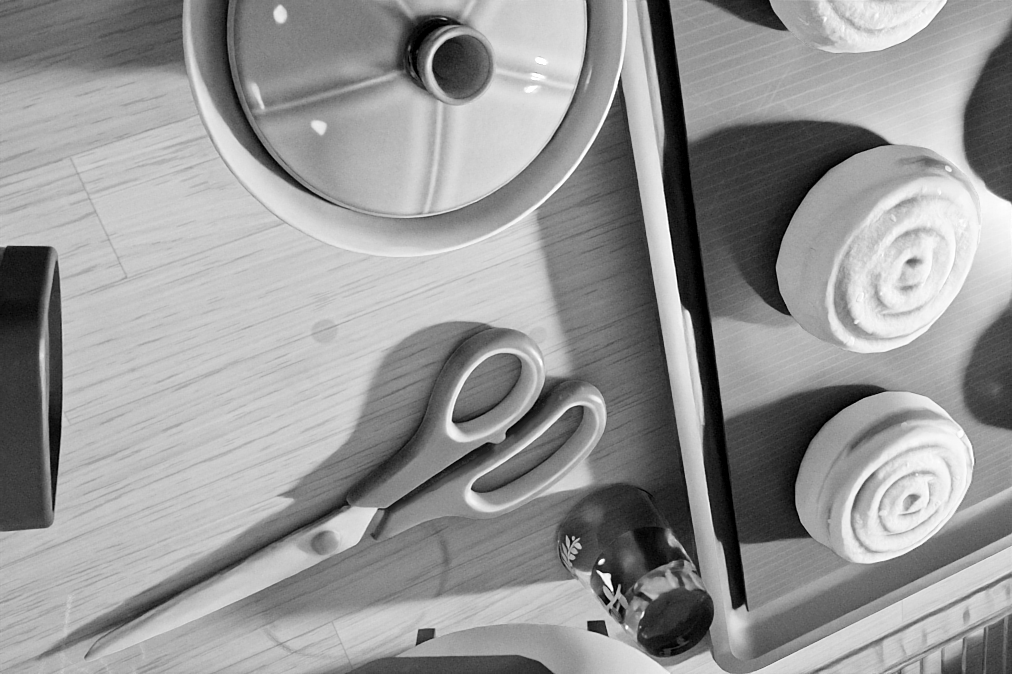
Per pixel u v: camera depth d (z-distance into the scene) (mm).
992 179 398
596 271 358
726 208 359
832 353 408
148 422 322
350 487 360
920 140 376
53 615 340
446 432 351
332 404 343
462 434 355
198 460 334
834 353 408
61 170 281
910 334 374
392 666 171
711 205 356
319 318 328
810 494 414
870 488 403
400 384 349
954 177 353
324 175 240
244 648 375
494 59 213
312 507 358
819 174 367
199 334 316
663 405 396
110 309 302
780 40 337
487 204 266
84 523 330
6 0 259
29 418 145
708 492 418
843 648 507
